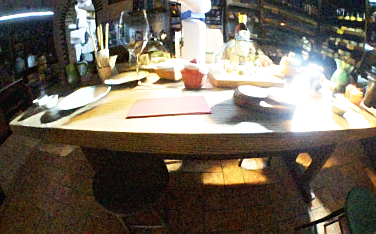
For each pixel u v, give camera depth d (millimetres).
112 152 771
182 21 493
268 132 209
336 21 1471
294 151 770
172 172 1029
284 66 530
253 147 223
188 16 465
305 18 2074
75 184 811
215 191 887
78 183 826
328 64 2219
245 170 1034
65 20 2013
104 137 214
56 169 883
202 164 1100
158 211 470
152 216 717
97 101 314
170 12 2054
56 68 1140
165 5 2181
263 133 208
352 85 389
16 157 821
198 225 681
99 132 209
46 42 2094
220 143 217
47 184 722
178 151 227
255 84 390
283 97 273
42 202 566
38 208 507
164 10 2185
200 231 648
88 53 3584
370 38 740
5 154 774
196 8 427
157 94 337
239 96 283
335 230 438
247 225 658
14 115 1263
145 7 2176
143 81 439
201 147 221
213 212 753
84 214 627
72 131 209
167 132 210
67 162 984
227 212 748
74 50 2713
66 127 212
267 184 902
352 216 218
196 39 506
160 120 237
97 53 480
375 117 262
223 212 750
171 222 693
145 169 506
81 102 303
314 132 209
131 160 539
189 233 638
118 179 455
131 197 396
